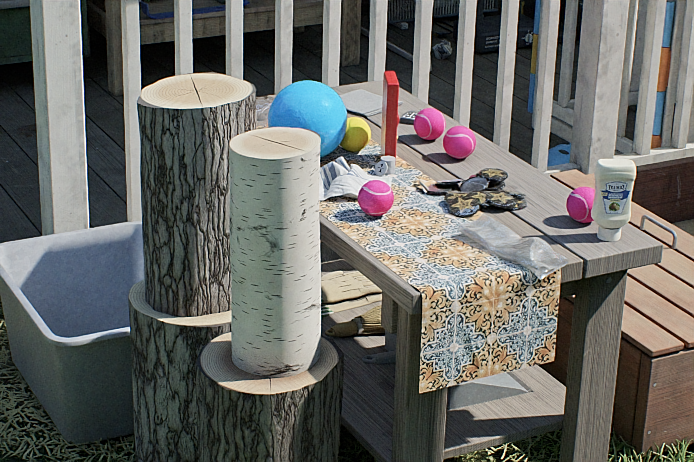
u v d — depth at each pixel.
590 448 3.018
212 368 2.699
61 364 3.124
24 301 3.231
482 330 2.699
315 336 2.697
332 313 3.418
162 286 2.864
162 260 2.841
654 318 3.256
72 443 3.280
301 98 3.089
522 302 2.718
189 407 2.901
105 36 5.313
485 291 2.672
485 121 5.114
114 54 5.194
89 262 3.593
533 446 3.316
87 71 5.495
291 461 2.699
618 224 2.822
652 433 3.209
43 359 3.228
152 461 2.993
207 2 5.436
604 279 2.873
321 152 3.123
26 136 4.878
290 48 3.765
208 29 5.344
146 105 2.736
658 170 4.131
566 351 3.399
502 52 4.072
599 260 2.775
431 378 2.685
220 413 2.671
